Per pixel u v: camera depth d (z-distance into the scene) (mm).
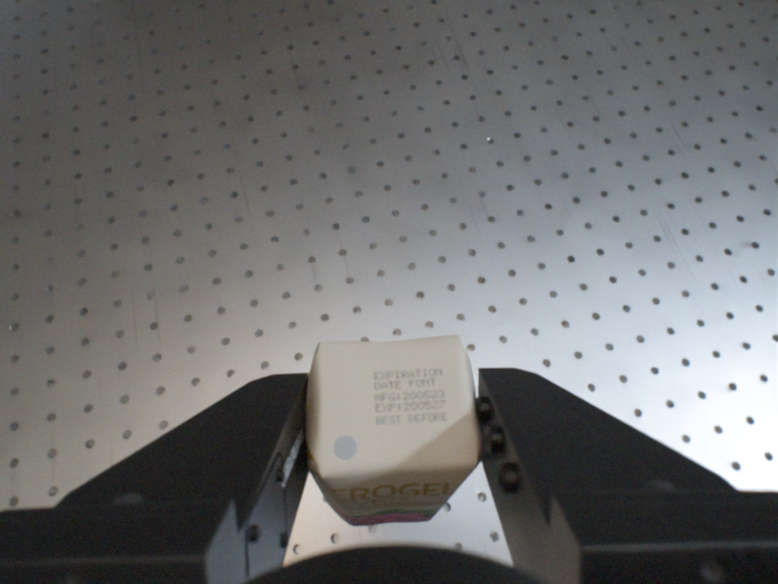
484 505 369
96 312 419
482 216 457
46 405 391
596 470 98
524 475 98
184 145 482
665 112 503
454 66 522
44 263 435
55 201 458
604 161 481
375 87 510
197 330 415
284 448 118
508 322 420
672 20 549
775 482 377
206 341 411
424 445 128
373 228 451
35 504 365
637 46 535
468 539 360
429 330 417
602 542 69
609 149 486
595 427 115
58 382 398
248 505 90
